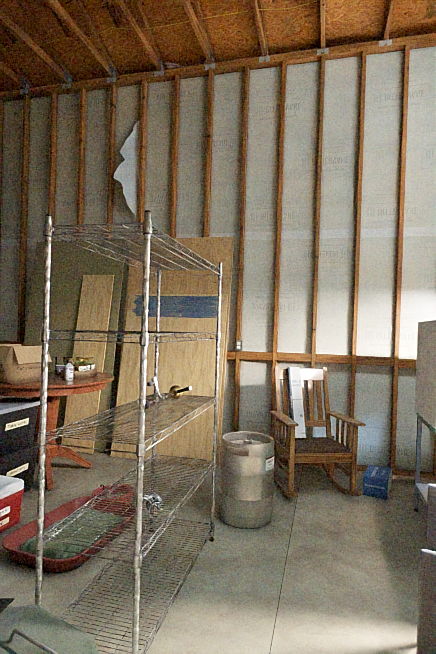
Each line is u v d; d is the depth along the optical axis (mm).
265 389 4473
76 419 4530
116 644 1784
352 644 1827
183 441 4194
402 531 2894
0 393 3238
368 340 4208
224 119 4584
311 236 4348
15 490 2774
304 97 4366
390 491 3628
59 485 3530
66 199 5087
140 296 4604
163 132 4766
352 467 3381
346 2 3942
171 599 2092
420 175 4085
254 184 4501
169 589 2002
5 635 1374
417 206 4092
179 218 4718
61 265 4941
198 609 2023
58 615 1951
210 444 4122
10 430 3161
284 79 4330
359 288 4230
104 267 4793
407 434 4117
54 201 5109
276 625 1930
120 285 4710
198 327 4374
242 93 4533
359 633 1895
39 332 4889
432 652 1241
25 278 5224
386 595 2178
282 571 2366
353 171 4243
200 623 1928
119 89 4906
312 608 2057
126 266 4885
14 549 2329
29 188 5221
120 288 4705
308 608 2056
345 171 4263
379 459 4183
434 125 4053
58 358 4778
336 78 4284
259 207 4487
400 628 1936
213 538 2690
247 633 1873
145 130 4784
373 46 4110
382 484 3455
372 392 4199
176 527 2627
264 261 4474
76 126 5051
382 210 4174
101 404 4567
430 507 1820
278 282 4348
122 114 4896
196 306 4421
